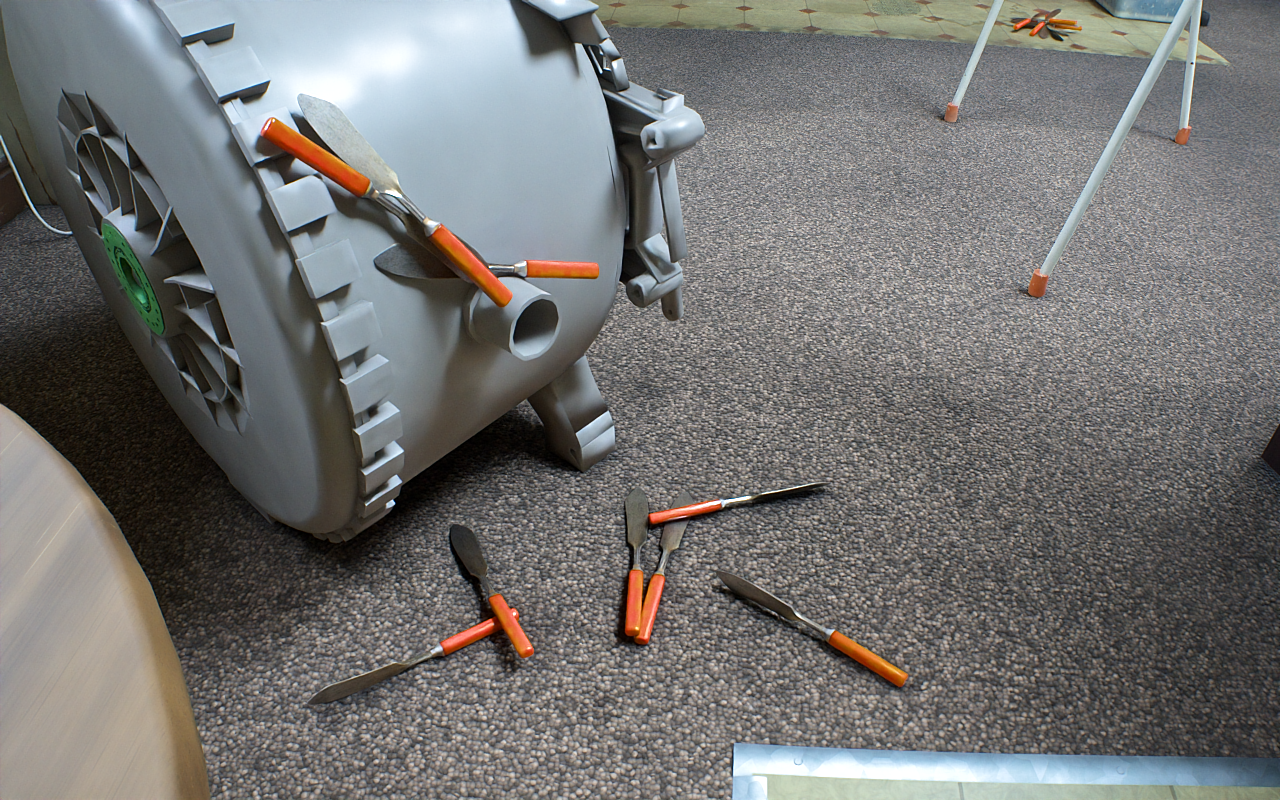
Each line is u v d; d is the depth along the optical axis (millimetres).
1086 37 2104
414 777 629
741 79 1785
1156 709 666
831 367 1020
